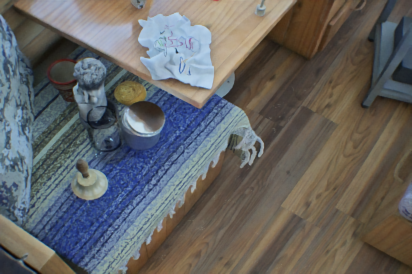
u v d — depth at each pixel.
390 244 1.575
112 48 1.141
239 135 1.508
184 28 1.146
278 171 1.833
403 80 1.837
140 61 1.129
